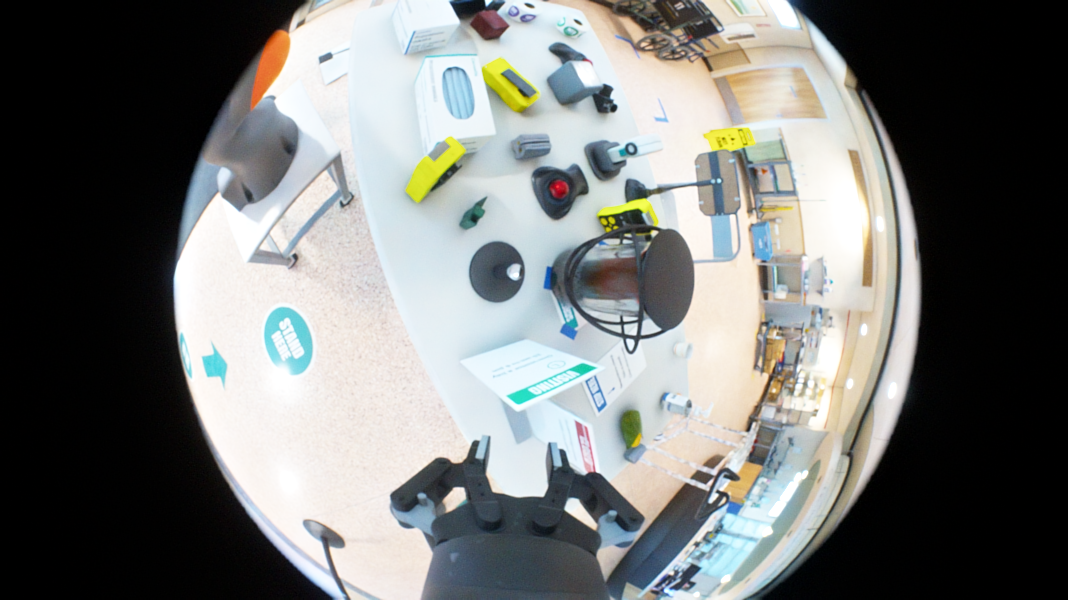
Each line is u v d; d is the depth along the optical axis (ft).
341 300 3.065
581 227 2.076
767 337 12.573
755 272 12.101
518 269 1.532
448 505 3.888
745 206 11.090
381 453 3.306
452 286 1.579
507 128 1.697
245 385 1.883
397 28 1.057
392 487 3.335
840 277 8.489
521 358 1.549
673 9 4.314
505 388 1.221
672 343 2.867
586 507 0.472
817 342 14.069
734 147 7.930
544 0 4.114
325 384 2.884
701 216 7.992
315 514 2.183
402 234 1.398
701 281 8.041
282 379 2.431
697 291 7.902
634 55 6.245
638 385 2.573
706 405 9.265
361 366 3.230
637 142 1.664
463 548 0.214
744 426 14.703
